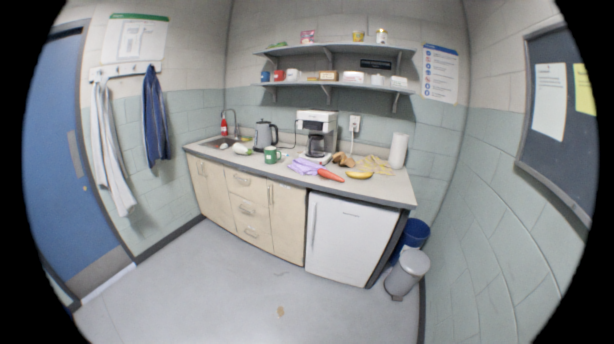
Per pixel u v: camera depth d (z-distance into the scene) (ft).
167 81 3.247
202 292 2.685
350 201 2.702
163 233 3.630
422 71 2.990
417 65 2.994
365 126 3.960
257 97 4.916
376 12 2.889
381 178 2.940
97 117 1.356
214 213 4.668
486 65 1.710
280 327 2.291
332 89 3.994
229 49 4.792
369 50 3.041
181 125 4.073
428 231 3.460
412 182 3.854
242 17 4.211
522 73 0.768
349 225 2.794
